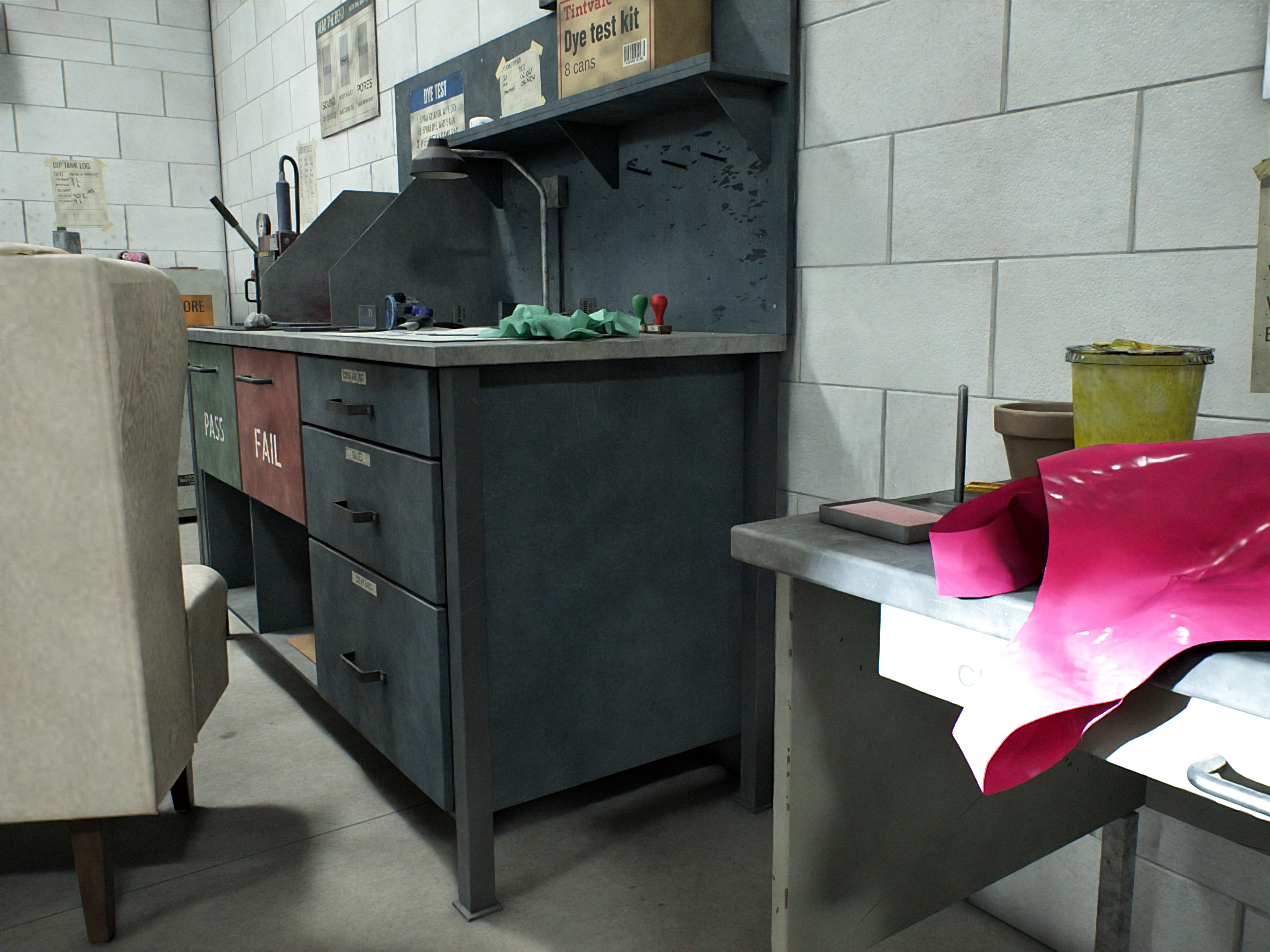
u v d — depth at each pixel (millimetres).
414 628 1675
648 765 2164
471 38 2757
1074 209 1396
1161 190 1297
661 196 2101
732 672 1948
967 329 1556
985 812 1148
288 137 4085
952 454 1601
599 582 1745
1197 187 1261
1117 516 634
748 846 1839
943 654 767
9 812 1457
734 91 1766
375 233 2551
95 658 1427
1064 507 636
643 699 1832
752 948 1549
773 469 1881
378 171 3368
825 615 960
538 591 1678
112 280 1352
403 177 3148
